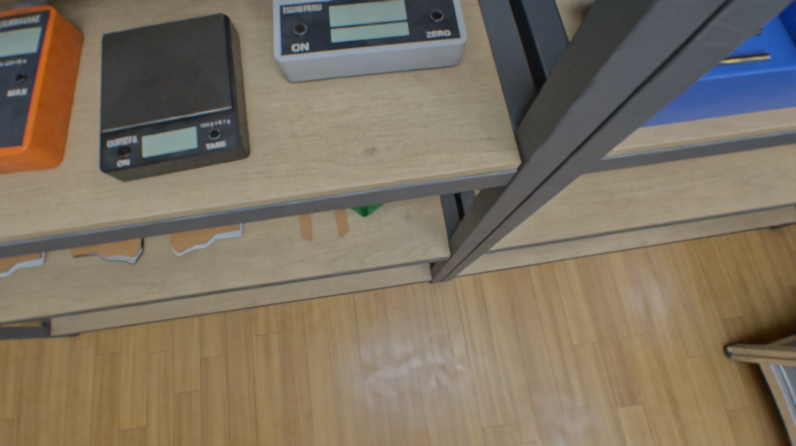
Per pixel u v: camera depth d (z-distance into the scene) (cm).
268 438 103.0
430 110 28.7
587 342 109.4
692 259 115.8
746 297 112.5
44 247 29.1
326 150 27.8
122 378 107.5
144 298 64.4
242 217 29.3
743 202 68.4
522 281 114.4
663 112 26.1
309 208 29.7
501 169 28.2
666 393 105.3
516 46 30.4
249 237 67.2
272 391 106.4
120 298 64.4
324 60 27.1
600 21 16.2
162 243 67.0
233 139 26.0
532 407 104.7
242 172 27.4
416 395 105.8
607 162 29.7
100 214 26.6
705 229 108.2
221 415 104.7
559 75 20.4
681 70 17.6
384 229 67.5
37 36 27.5
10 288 65.0
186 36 28.0
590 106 19.8
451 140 28.0
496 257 106.4
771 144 31.6
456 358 108.5
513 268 109.1
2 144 25.0
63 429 103.8
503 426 103.4
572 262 115.9
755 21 14.8
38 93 26.2
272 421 104.2
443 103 28.8
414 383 106.7
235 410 105.0
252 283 65.0
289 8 28.0
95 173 27.5
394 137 28.1
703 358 107.8
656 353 108.3
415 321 111.4
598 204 68.5
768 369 95.2
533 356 108.4
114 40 27.9
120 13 31.5
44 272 65.7
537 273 115.0
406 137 28.1
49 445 102.7
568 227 67.4
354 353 109.1
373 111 28.7
